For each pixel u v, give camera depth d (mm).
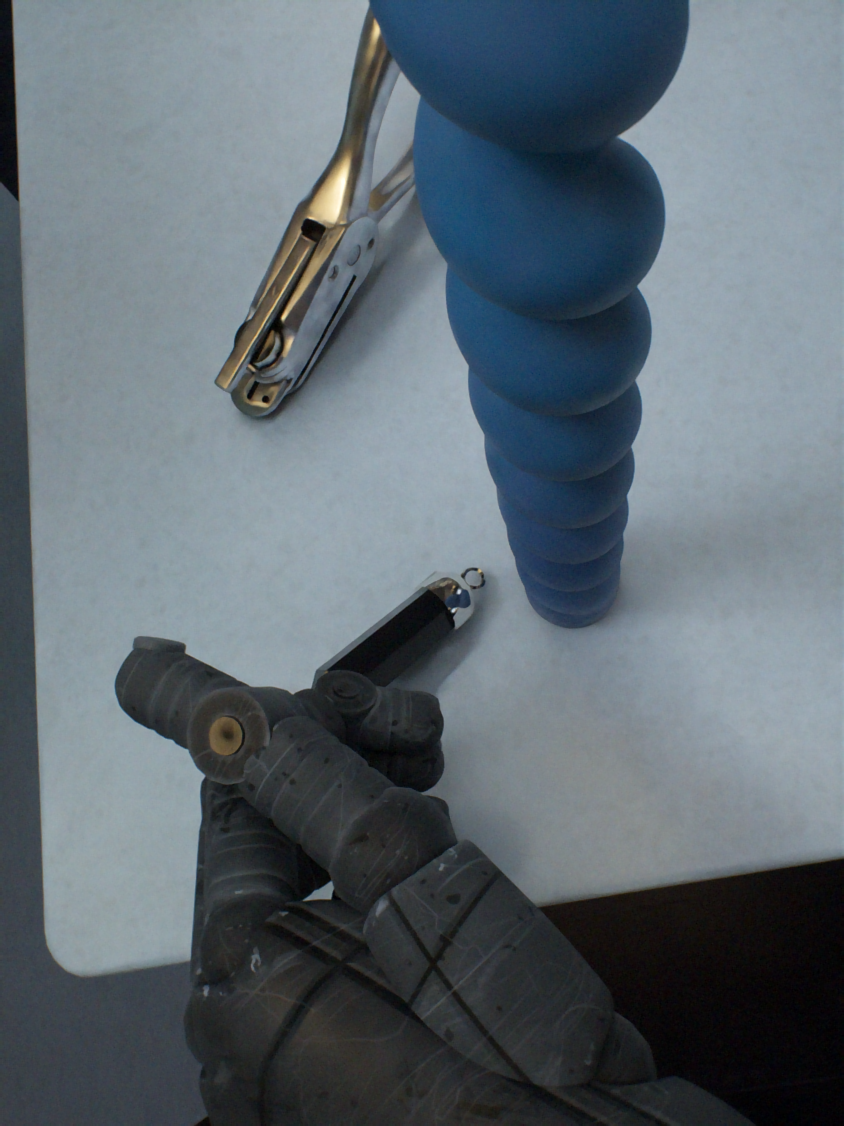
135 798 232
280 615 238
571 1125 110
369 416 250
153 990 380
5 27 1579
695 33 265
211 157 283
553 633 225
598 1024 119
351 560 239
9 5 1592
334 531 242
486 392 120
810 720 209
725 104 257
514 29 59
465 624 229
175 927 221
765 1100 958
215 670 151
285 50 290
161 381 264
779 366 234
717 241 246
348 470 246
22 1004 295
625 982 1011
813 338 234
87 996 332
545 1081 114
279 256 237
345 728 174
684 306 243
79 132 295
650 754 213
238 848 141
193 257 274
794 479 225
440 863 128
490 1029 116
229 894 135
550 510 142
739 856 204
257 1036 122
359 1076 116
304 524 244
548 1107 112
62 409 267
